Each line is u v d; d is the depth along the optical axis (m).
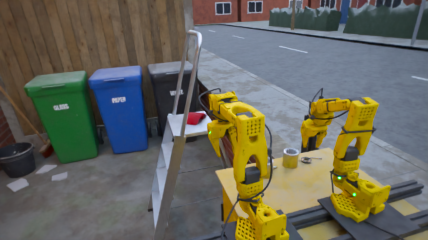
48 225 1.885
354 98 0.553
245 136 0.482
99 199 2.131
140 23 2.855
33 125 2.960
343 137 0.557
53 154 2.869
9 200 2.168
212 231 1.772
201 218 1.889
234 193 0.718
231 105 0.557
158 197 1.829
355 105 0.520
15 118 2.860
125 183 2.321
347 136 0.553
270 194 0.707
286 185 0.740
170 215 1.930
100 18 2.729
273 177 0.778
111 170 2.525
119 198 2.133
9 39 2.589
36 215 1.987
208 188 2.207
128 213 1.967
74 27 2.702
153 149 2.880
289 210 0.648
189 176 2.380
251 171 0.526
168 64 2.742
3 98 2.753
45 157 2.769
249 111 0.519
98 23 2.745
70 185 2.325
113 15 2.758
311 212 0.603
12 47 2.621
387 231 0.516
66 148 2.582
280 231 0.485
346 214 0.568
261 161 0.520
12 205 2.107
